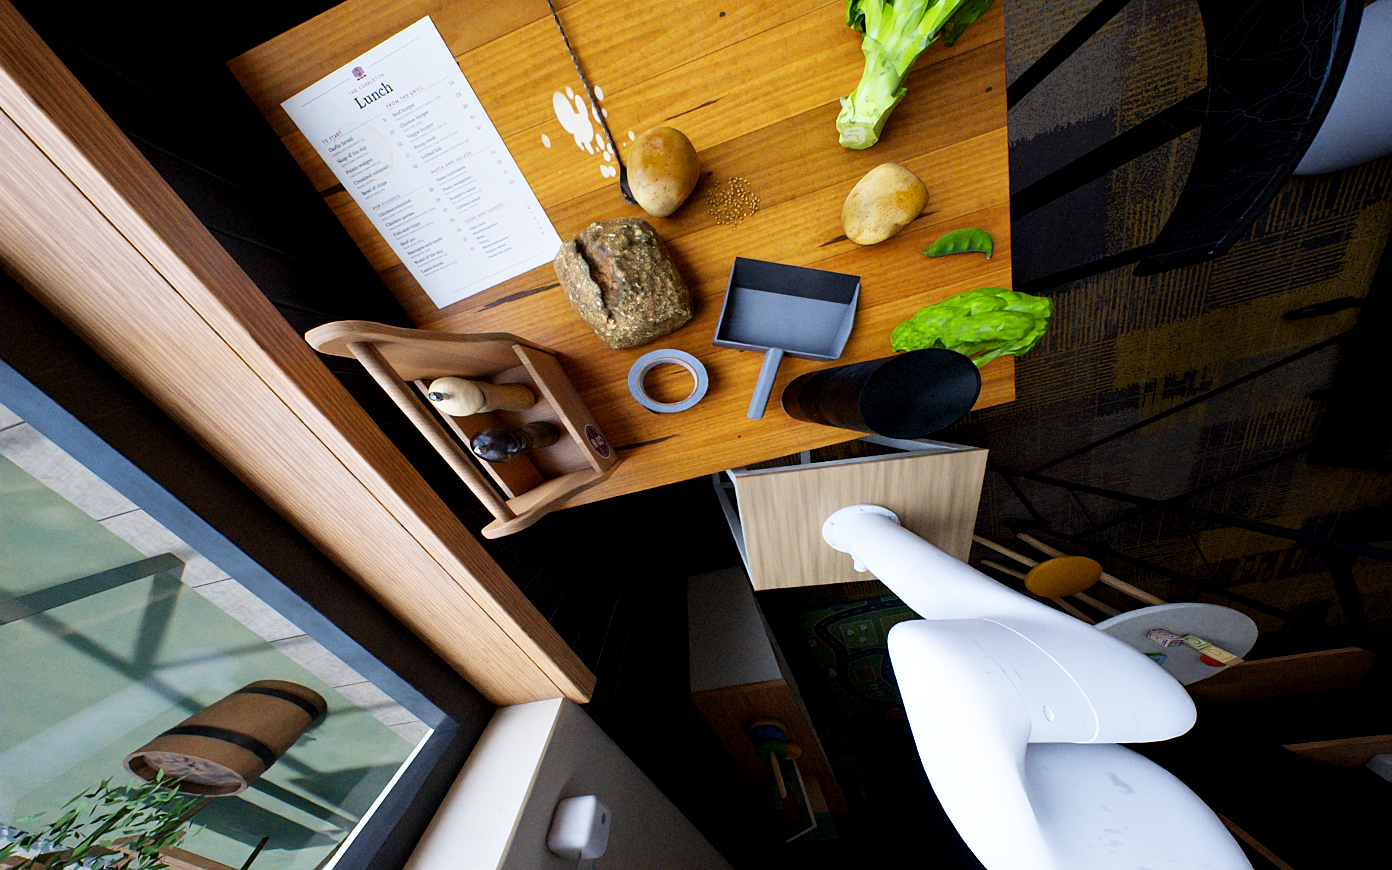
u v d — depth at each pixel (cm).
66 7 26.5
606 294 32.1
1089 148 85.2
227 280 26.7
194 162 30.5
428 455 41.6
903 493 46.3
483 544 44.0
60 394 25.0
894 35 25.2
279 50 30.7
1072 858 16.6
